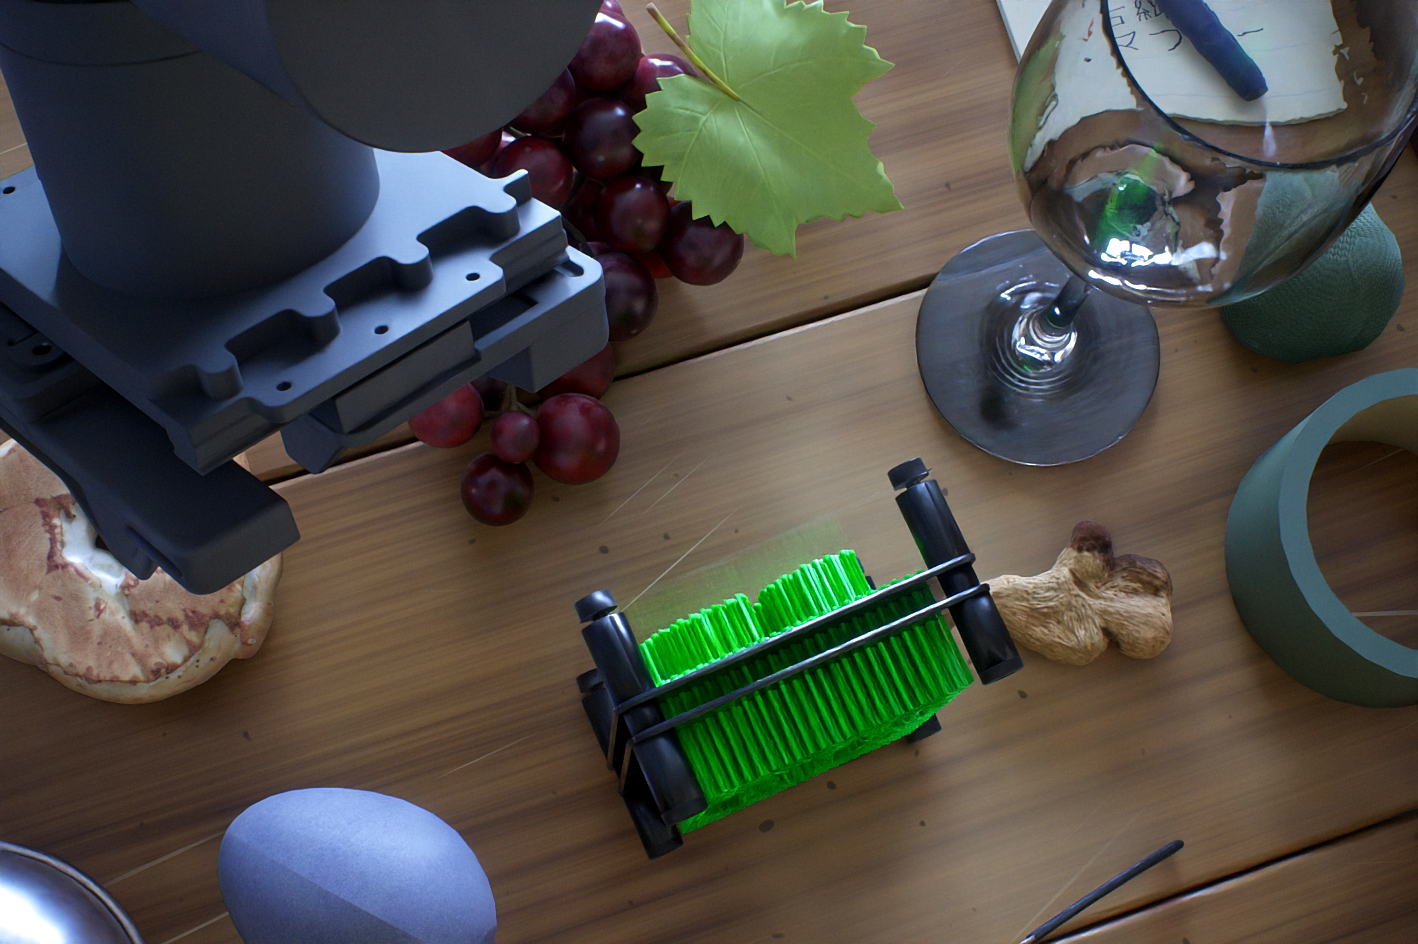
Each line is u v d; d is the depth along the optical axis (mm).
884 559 613
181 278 343
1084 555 601
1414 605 622
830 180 595
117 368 338
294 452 469
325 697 590
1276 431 632
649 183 577
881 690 494
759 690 475
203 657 565
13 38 320
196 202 334
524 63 278
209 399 333
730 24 584
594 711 584
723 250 586
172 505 342
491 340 359
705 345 626
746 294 630
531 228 364
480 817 585
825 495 616
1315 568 570
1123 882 576
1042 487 622
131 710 585
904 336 631
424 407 353
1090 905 592
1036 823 597
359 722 589
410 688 593
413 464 609
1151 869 596
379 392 346
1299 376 637
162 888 574
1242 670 613
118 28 312
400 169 372
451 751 589
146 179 330
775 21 589
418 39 263
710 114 579
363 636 595
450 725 591
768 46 587
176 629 564
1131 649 599
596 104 568
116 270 345
